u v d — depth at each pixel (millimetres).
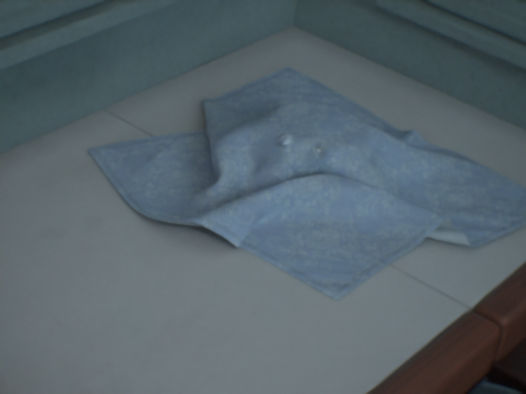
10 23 1158
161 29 1365
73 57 1270
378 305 1097
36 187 1199
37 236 1131
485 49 1368
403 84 1467
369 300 1102
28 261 1097
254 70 1456
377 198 1204
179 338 1030
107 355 1002
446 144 1356
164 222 1172
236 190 1206
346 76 1468
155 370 993
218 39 1459
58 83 1269
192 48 1426
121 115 1334
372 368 1024
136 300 1067
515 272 1169
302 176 1227
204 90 1401
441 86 1460
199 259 1127
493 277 1152
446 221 1213
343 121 1258
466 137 1374
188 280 1099
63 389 963
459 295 1122
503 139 1379
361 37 1511
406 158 1271
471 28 1377
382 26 1484
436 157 1296
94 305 1055
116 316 1046
